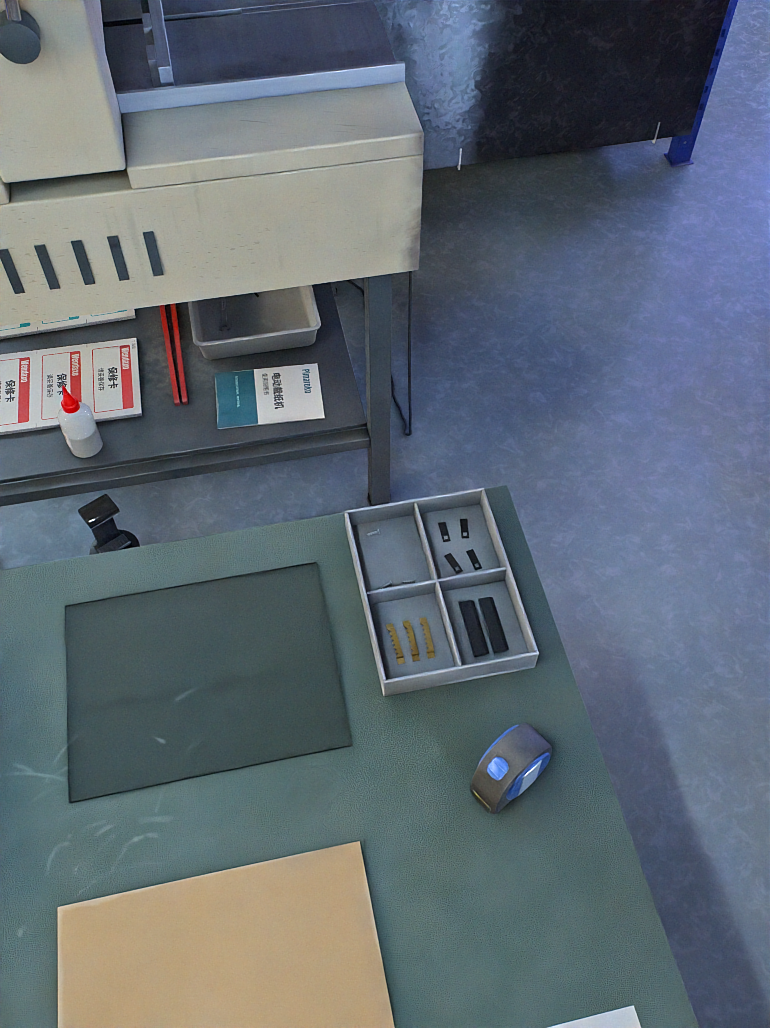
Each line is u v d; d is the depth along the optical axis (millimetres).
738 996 1577
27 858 848
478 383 2327
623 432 2243
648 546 2065
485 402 2293
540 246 2609
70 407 1788
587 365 2363
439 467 2182
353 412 1954
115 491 2139
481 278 2537
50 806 874
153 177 1344
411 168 1418
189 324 2093
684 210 2695
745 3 3302
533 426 2252
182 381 1985
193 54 1491
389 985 792
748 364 2366
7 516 2099
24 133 1258
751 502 2132
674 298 2497
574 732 916
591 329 2433
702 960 1606
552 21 2372
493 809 859
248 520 2097
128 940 808
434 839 858
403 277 2538
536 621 983
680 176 2780
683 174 2785
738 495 2142
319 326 2009
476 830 863
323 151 1366
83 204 1356
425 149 2581
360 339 2409
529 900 830
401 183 1435
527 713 926
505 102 2520
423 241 2619
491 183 2760
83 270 1441
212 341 1981
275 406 1959
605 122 2632
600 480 2164
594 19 2391
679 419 2266
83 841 856
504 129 2583
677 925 1636
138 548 1030
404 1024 777
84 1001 783
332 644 966
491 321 2447
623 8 2385
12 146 1269
